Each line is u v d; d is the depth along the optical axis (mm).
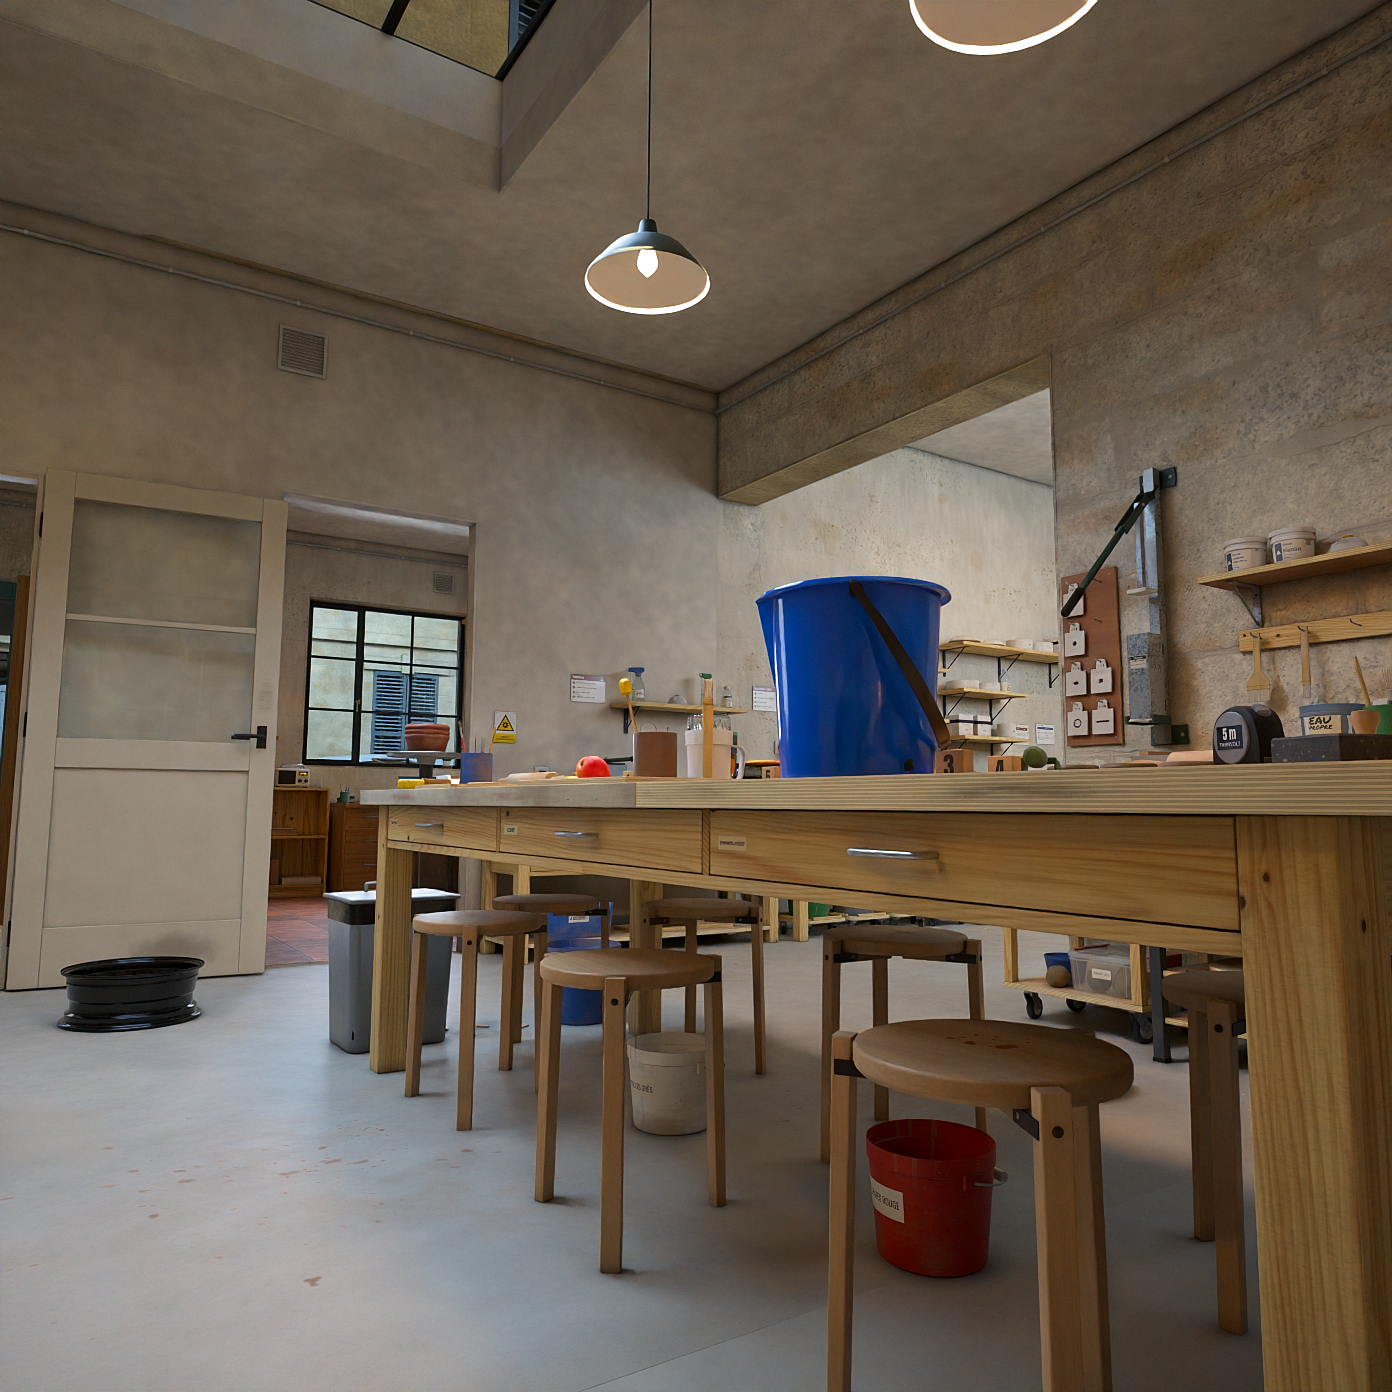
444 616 9216
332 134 3810
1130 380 3827
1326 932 787
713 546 6101
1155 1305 1515
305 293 4894
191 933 4256
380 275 4834
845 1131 1253
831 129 3768
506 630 5315
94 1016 3296
